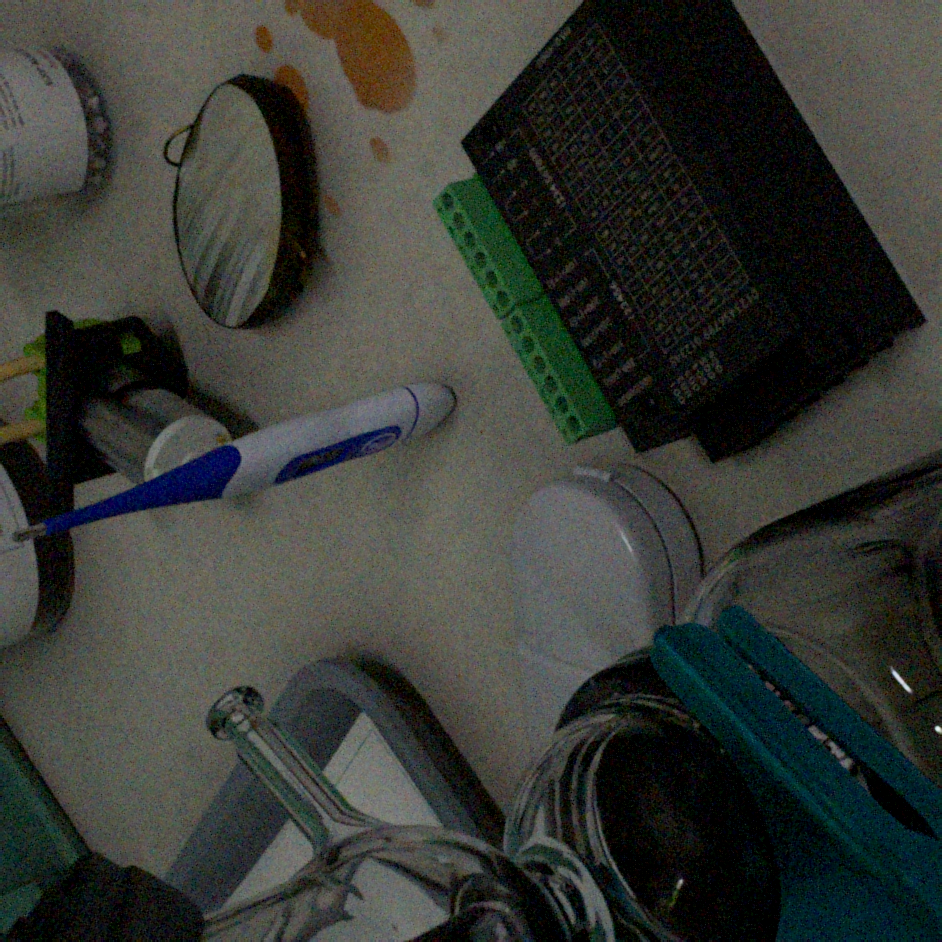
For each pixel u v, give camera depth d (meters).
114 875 0.146
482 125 0.408
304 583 0.567
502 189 0.411
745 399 0.402
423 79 0.471
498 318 0.420
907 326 0.377
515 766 0.516
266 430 0.453
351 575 0.548
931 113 0.368
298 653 0.579
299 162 0.500
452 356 0.491
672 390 0.390
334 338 0.525
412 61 0.471
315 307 0.528
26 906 0.693
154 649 0.643
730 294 0.372
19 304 0.649
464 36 0.457
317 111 0.504
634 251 0.387
